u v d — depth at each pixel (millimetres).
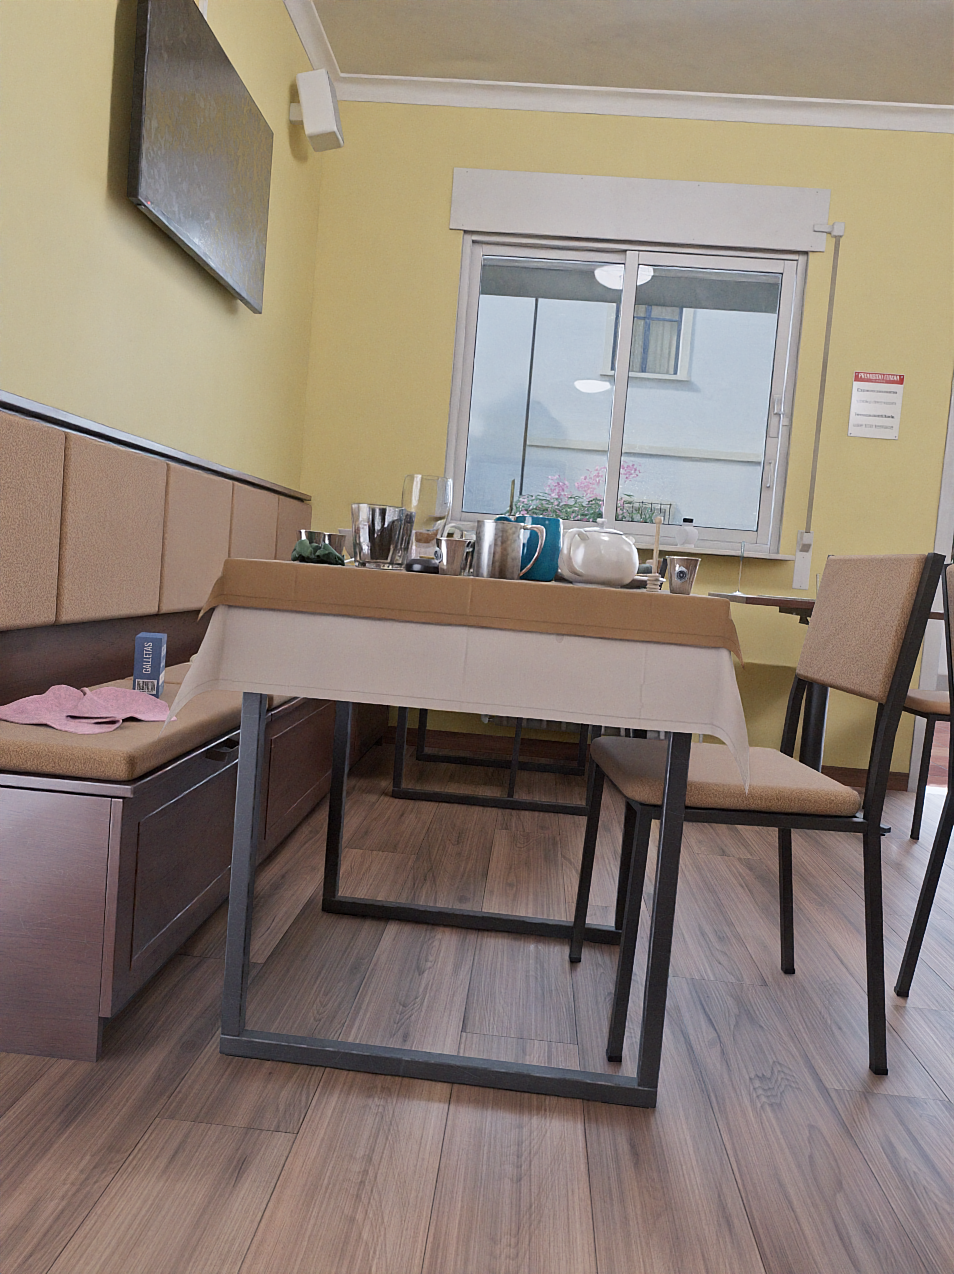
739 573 3983
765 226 3883
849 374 3909
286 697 2268
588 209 3922
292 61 3460
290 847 2549
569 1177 1247
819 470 3939
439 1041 1575
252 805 1449
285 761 2343
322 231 4005
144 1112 1313
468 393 4078
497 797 3161
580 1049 1587
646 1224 1168
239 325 3128
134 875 1465
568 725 3969
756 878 2611
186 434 2751
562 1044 1599
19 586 1784
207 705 1873
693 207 3896
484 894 2305
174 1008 1614
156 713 1718
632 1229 1157
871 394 3904
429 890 2302
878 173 3856
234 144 2719
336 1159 1245
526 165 3938
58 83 1917
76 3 1959
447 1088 1435
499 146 3940
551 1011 1716
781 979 1942
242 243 2857
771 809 1552
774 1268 1110
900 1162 1340
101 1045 1441
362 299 4011
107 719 1575
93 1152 1219
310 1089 1403
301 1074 1442
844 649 1730
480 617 1370
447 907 2105
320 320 4027
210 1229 1098
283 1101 1367
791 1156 1333
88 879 1411
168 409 2607
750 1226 1180
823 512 3948
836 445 3929
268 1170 1211
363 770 3550
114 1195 1142
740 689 4011
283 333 3638
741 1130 1387
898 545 3937
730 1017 1750
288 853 2497
